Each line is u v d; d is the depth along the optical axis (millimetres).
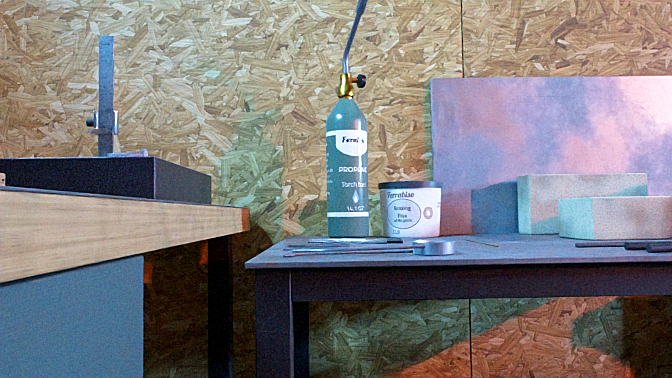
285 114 1137
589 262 533
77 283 359
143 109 1132
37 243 286
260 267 526
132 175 605
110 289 413
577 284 543
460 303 1125
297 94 1140
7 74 1129
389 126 1141
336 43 1147
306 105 1139
